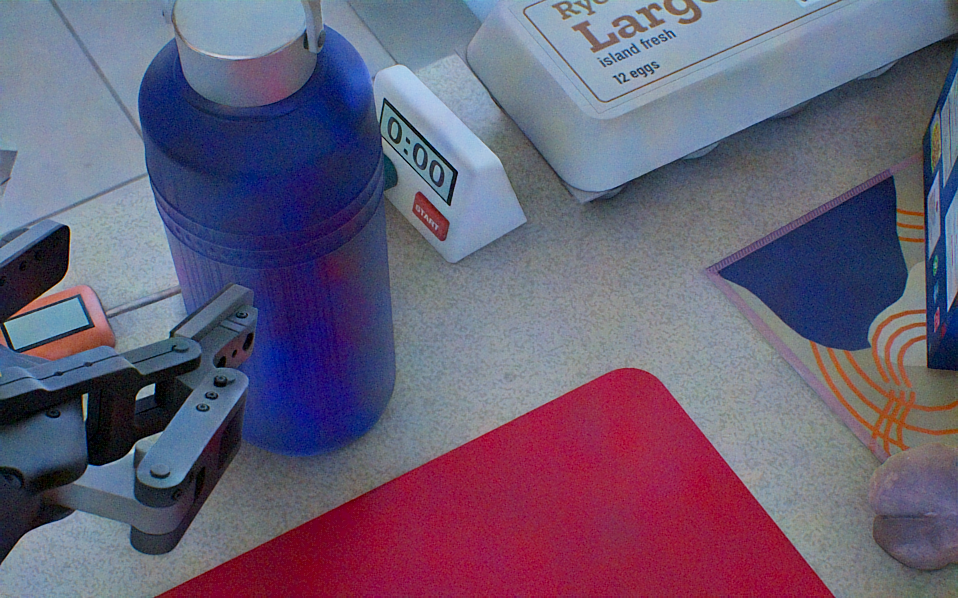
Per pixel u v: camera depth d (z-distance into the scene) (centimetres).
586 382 76.0
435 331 77.3
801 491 73.3
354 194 58.4
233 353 52.7
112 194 191.4
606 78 75.9
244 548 71.8
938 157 78.2
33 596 70.6
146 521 45.5
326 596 70.5
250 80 53.5
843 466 73.9
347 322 64.5
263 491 73.1
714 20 77.7
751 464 74.0
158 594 70.7
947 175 75.9
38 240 54.3
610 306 78.0
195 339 51.4
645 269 79.0
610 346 76.9
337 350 65.7
